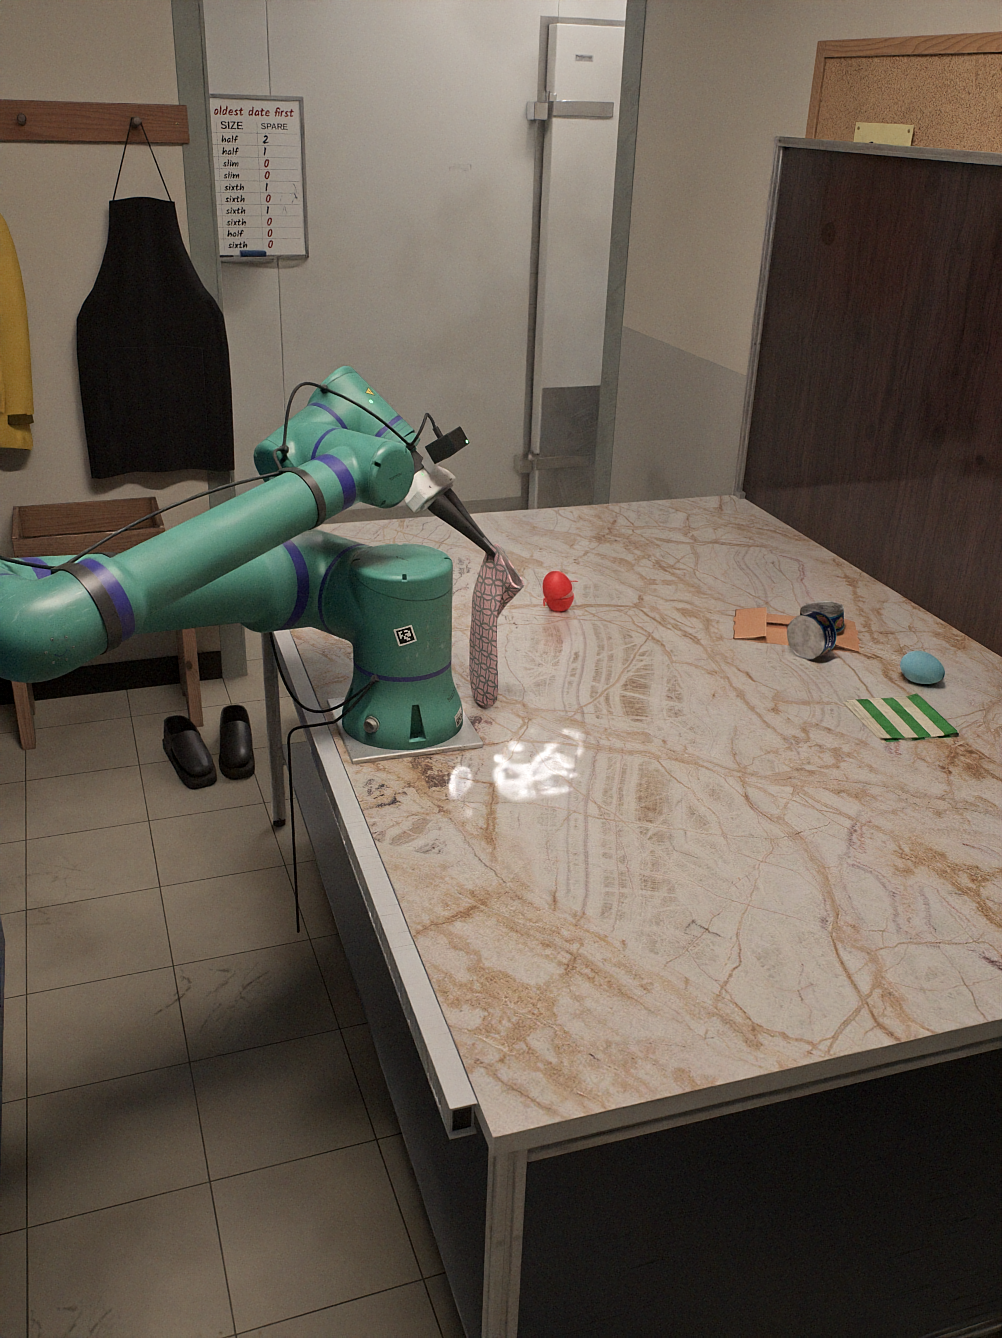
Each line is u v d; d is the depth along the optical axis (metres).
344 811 1.733
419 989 1.394
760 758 1.907
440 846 1.655
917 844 1.697
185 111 3.181
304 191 4.608
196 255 3.351
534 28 4.663
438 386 5.136
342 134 4.585
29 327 3.289
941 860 1.663
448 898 1.548
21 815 3.149
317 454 1.773
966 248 2.266
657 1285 1.702
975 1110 2.020
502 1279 1.310
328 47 4.443
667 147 3.469
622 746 1.928
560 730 1.971
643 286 3.711
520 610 2.427
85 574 1.431
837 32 2.688
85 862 2.968
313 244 4.717
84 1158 2.151
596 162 4.859
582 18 4.705
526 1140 1.213
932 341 2.387
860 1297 1.695
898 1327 1.655
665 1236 1.776
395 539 2.791
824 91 2.732
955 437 2.352
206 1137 2.203
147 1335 1.850
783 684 2.154
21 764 3.385
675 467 3.652
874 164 2.502
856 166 2.561
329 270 4.780
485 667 2.002
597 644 2.287
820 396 2.781
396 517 5.320
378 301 4.898
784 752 1.927
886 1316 1.670
